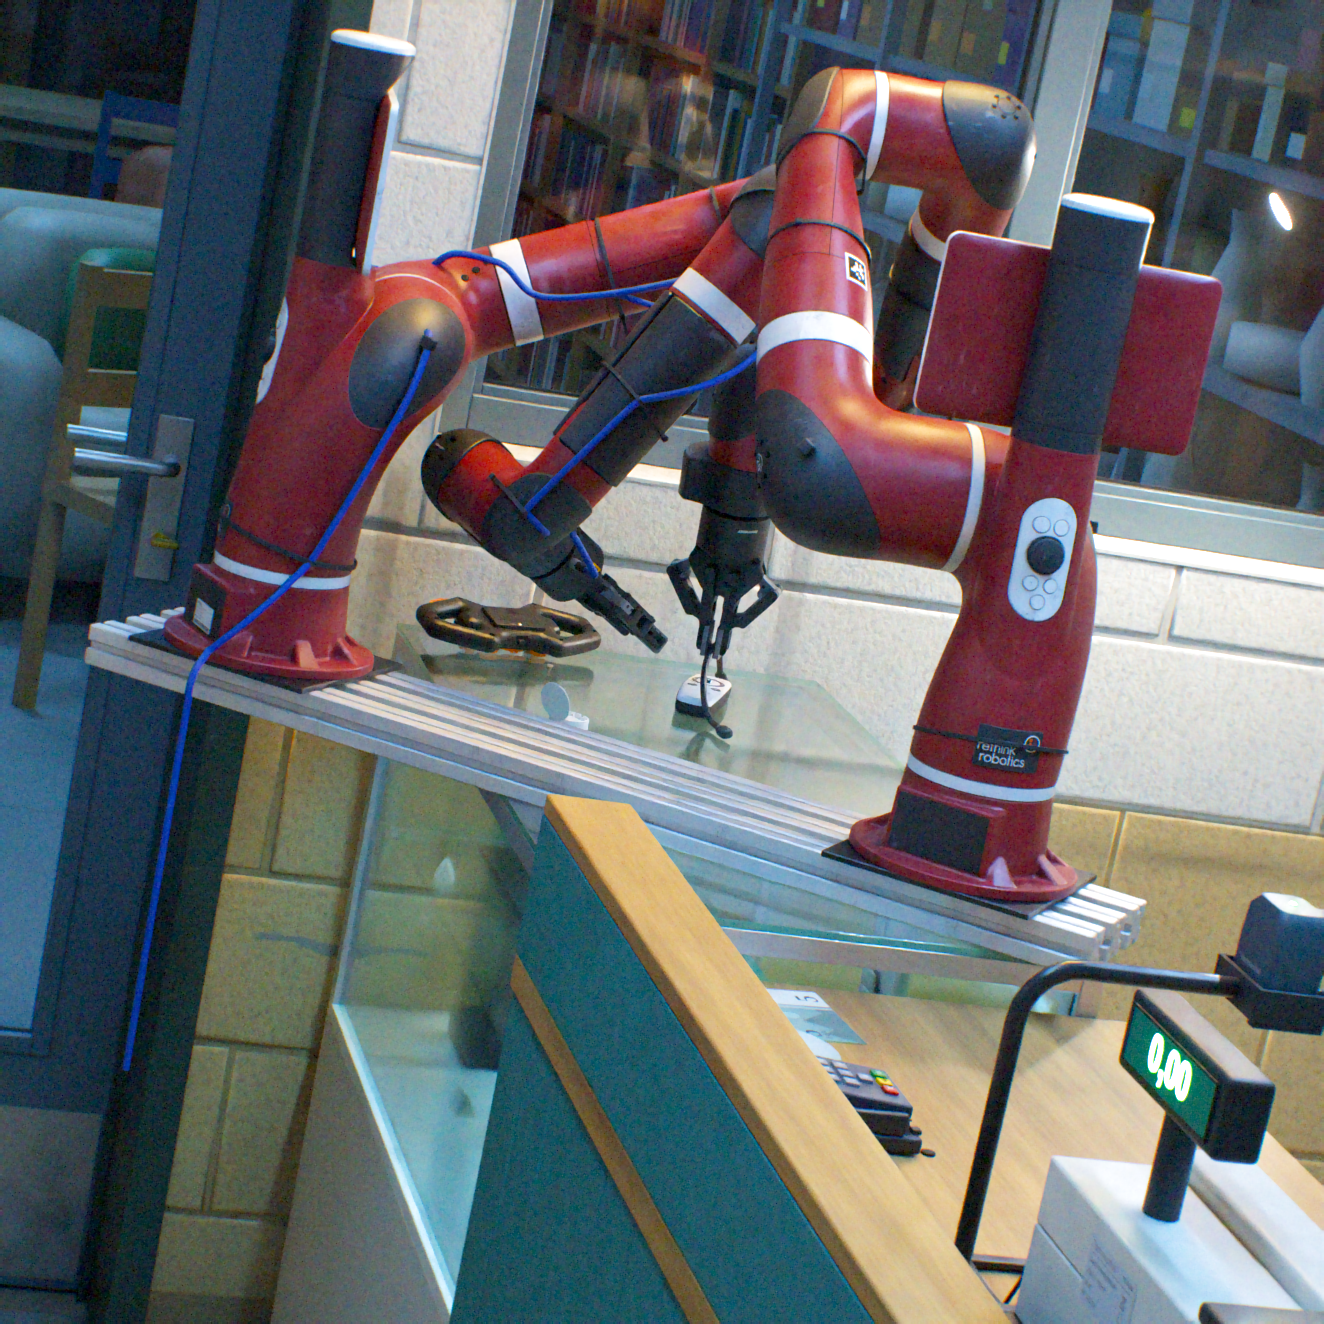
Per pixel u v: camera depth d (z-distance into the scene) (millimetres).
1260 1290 1864
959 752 3000
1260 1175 2010
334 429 3237
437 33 3674
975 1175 2257
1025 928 2976
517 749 3193
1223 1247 1918
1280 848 4162
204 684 3300
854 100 3199
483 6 3677
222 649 3278
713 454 3577
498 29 3687
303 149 3678
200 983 3881
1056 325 2946
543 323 3464
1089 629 3041
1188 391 3023
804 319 3074
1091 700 4053
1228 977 2266
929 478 3009
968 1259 2270
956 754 3001
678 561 3662
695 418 3960
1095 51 3955
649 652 3911
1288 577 4071
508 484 3333
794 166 3171
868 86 3211
